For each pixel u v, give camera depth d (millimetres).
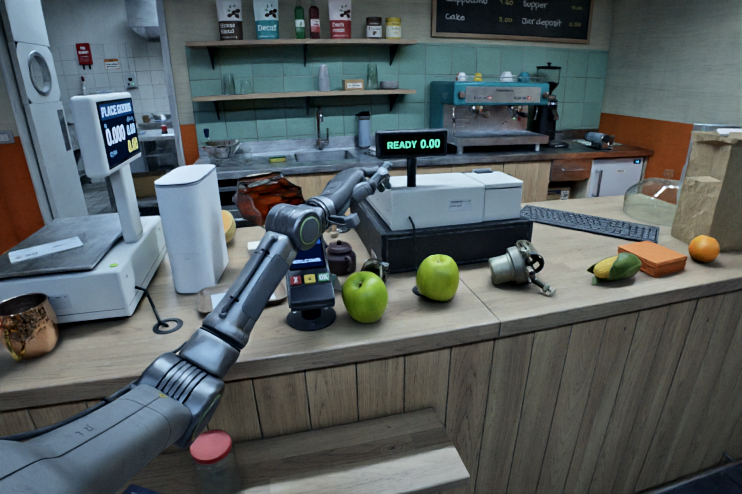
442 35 2898
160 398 484
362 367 824
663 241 1219
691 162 1171
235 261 1118
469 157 2629
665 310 1000
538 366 949
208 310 870
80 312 796
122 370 689
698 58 2548
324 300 753
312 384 809
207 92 2672
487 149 2908
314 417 839
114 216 1058
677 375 1111
